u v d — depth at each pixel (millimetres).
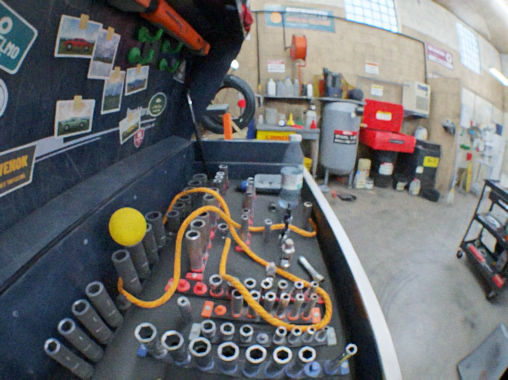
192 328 239
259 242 433
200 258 344
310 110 2684
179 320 258
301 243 416
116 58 298
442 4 1205
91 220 271
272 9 2458
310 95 2770
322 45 2537
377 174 2707
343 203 2393
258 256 391
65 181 288
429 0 1374
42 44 148
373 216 2022
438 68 1976
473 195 1919
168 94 583
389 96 2552
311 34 2505
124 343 210
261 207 578
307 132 2637
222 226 460
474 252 776
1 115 134
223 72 653
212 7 385
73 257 227
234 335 228
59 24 154
